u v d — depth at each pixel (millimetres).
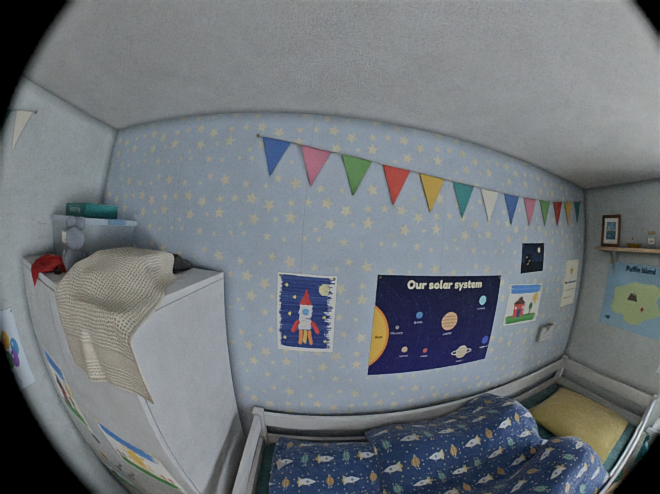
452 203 860
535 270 933
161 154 702
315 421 741
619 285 675
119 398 205
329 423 749
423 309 843
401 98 639
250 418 749
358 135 810
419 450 533
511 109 549
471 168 874
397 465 497
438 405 831
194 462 294
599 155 559
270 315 770
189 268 675
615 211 749
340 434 803
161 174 704
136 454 191
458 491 368
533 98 452
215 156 739
